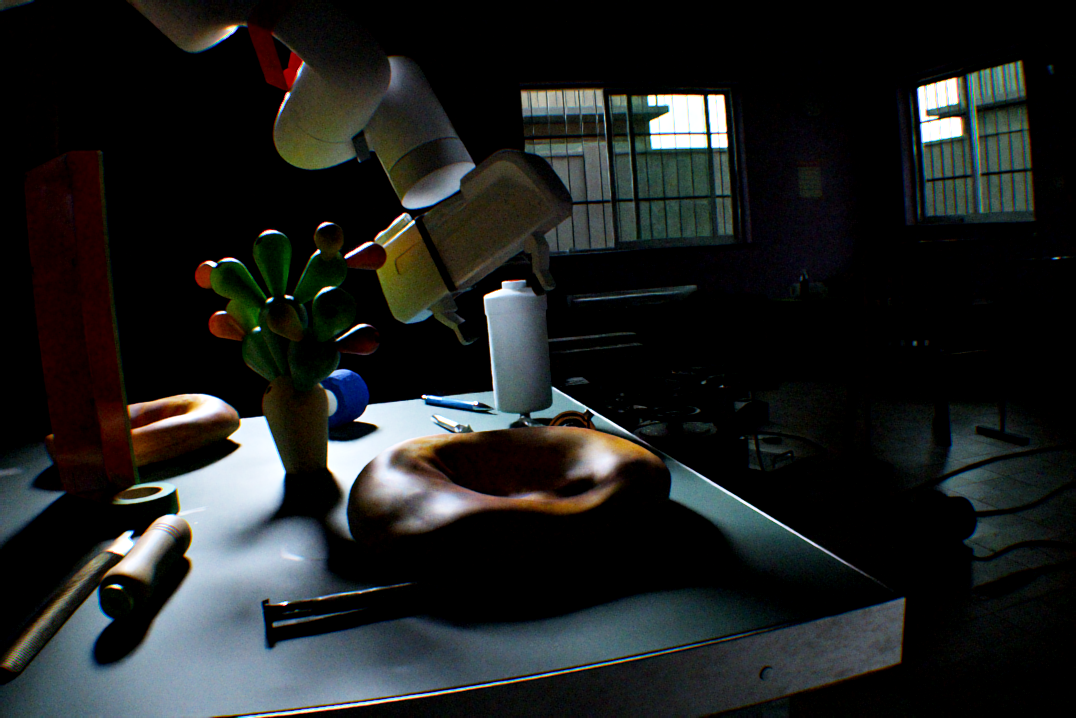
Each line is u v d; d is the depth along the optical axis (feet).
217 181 18.820
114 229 18.368
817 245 20.871
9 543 1.808
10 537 1.856
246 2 2.017
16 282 16.489
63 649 1.235
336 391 2.970
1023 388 14.877
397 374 19.049
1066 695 4.883
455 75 18.221
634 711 1.167
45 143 9.116
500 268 17.638
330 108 2.119
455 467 1.927
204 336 17.701
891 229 20.717
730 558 1.501
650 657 1.161
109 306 2.081
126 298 18.656
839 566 1.407
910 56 18.743
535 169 2.203
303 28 2.015
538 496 1.706
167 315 17.616
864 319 10.784
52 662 1.185
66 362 2.121
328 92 2.073
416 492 1.602
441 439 1.996
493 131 18.597
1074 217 14.504
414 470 1.735
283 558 1.665
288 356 2.162
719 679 1.194
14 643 1.198
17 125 16.012
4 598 1.454
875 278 19.827
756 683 1.211
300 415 2.302
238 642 1.272
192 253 18.657
